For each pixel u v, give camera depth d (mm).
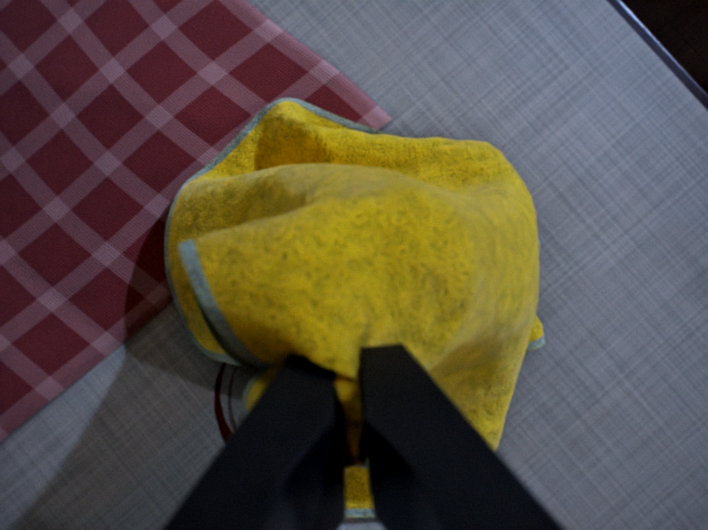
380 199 114
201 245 108
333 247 107
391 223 113
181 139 237
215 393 231
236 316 103
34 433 233
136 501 230
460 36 236
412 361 99
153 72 239
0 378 234
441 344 126
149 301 233
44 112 239
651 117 232
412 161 220
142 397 232
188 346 233
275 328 100
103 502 231
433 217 117
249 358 106
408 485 81
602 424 226
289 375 99
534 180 232
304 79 236
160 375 233
